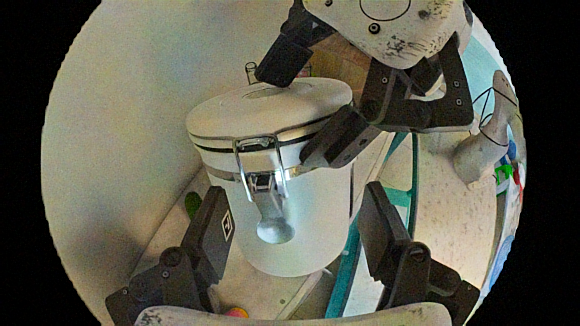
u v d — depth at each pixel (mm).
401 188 1514
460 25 50
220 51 414
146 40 246
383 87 81
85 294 238
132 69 256
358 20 80
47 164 137
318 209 146
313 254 167
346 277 1176
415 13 57
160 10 228
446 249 428
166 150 434
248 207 141
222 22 363
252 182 126
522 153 180
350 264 1206
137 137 341
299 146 116
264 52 552
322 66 740
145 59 269
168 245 504
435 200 486
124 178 350
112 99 250
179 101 397
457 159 503
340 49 674
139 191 407
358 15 79
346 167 155
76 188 232
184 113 428
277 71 152
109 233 350
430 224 463
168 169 470
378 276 80
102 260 337
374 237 84
